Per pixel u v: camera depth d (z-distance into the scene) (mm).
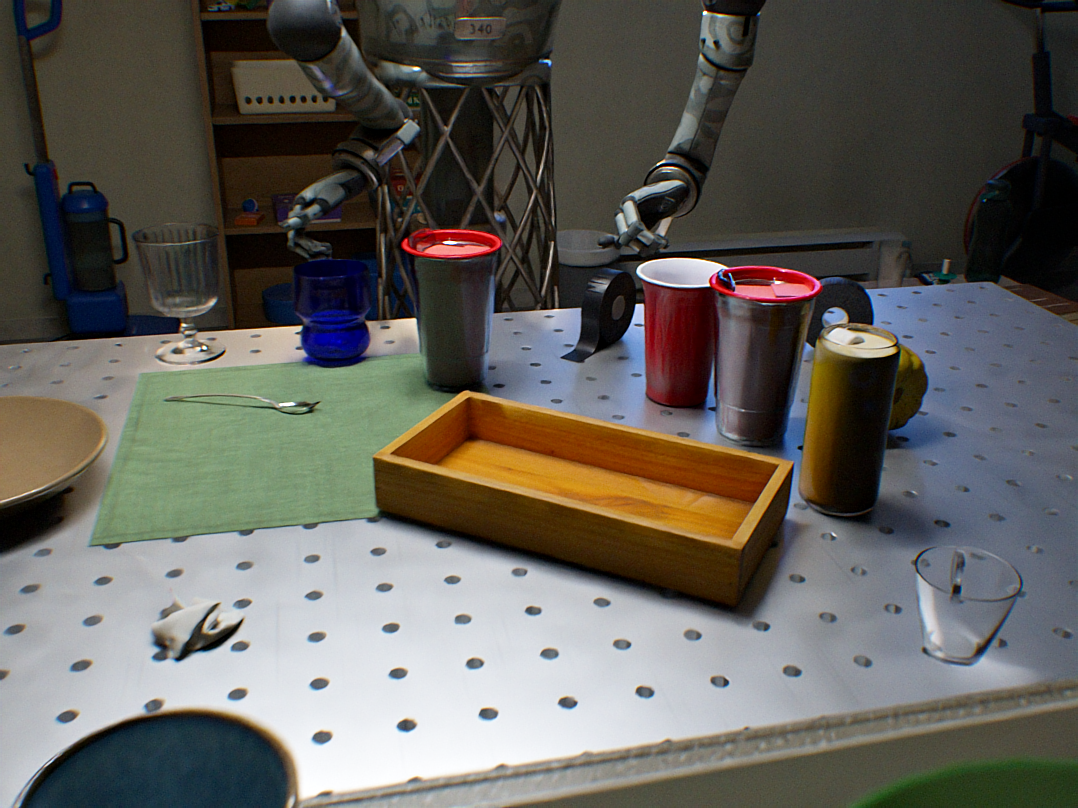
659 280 1101
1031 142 3643
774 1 3550
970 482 950
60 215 3112
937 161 3917
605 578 805
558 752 636
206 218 3422
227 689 685
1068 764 236
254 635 737
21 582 794
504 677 699
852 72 3708
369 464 969
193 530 862
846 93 3734
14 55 3119
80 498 910
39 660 710
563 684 693
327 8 1062
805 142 3773
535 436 963
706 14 1155
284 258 3508
